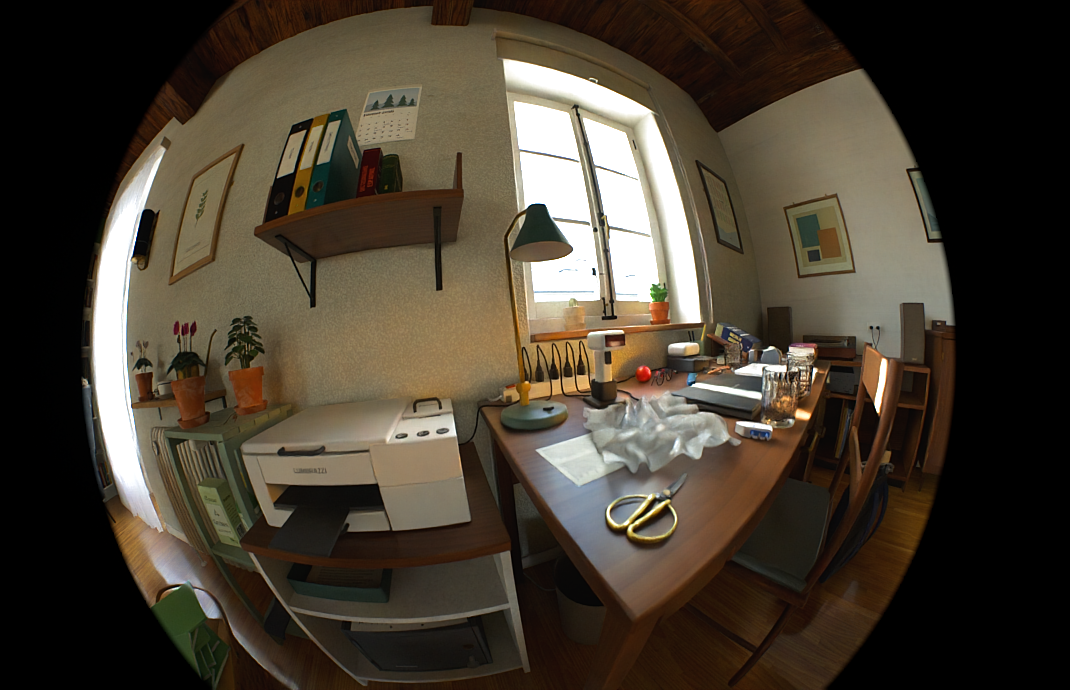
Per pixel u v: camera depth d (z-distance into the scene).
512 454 0.387
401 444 0.344
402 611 0.306
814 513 0.231
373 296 0.672
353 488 0.374
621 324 1.203
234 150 0.352
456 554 0.309
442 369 0.747
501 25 0.696
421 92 0.644
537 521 0.870
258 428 0.383
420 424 0.429
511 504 0.743
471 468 0.587
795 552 0.189
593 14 0.661
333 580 0.327
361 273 0.655
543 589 0.729
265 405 0.464
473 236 0.755
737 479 0.201
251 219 0.481
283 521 0.264
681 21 0.451
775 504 0.346
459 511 0.374
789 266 1.110
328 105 0.519
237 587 0.198
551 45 0.748
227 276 0.464
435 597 0.356
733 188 1.330
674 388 0.643
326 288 0.621
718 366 0.843
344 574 0.356
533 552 0.874
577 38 0.847
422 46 0.598
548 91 0.971
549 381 0.758
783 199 0.982
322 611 0.238
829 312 0.814
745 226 1.368
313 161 0.364
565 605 0.475
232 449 0.268
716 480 0.216
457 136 0.710
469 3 0.476
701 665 0.233
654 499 0.217
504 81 0.741
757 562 0.239
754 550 0.268
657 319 1.113
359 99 0.564
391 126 0.625
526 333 0.822
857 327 0.571
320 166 0.374
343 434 0.347
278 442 0.283
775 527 0.284
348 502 0.328
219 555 0.188
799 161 0.687
